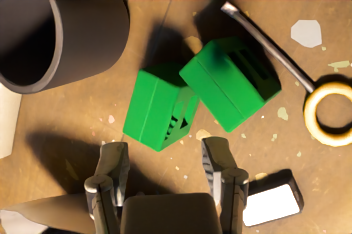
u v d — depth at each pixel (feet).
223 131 1.020
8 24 0.993
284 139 0.949
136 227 0.283
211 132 1.036
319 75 0.876
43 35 1.112
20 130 1.389
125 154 0.634
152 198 0.318
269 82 0.878
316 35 0.857
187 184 1.107
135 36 1.077
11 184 1.492
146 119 0.920
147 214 0.297
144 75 0.895
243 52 0.912
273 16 0.894
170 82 0.875
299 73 0.876
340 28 0.829
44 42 1.113
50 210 1.080
